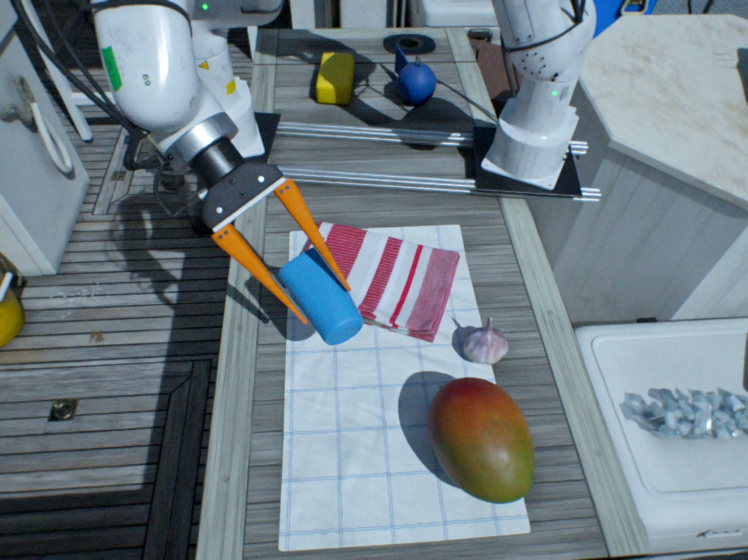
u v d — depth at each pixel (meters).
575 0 0.681
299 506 0.608
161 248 1.922
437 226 0.886
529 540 0.595
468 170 0.978
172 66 0.454
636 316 1.374
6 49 1.604
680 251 1.181
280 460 0.641
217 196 0.541
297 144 1.008
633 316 1.381
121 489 1.407
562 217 1.394
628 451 1.004
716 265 1.147
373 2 2.164
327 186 0.939
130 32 0.442
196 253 1.913
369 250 0.834
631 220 1.216
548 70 0.698
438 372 0.719
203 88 0.516
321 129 1.005
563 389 0.710
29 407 1.539
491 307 0.789
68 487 1.407
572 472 0.642
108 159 2.210
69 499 1.388
